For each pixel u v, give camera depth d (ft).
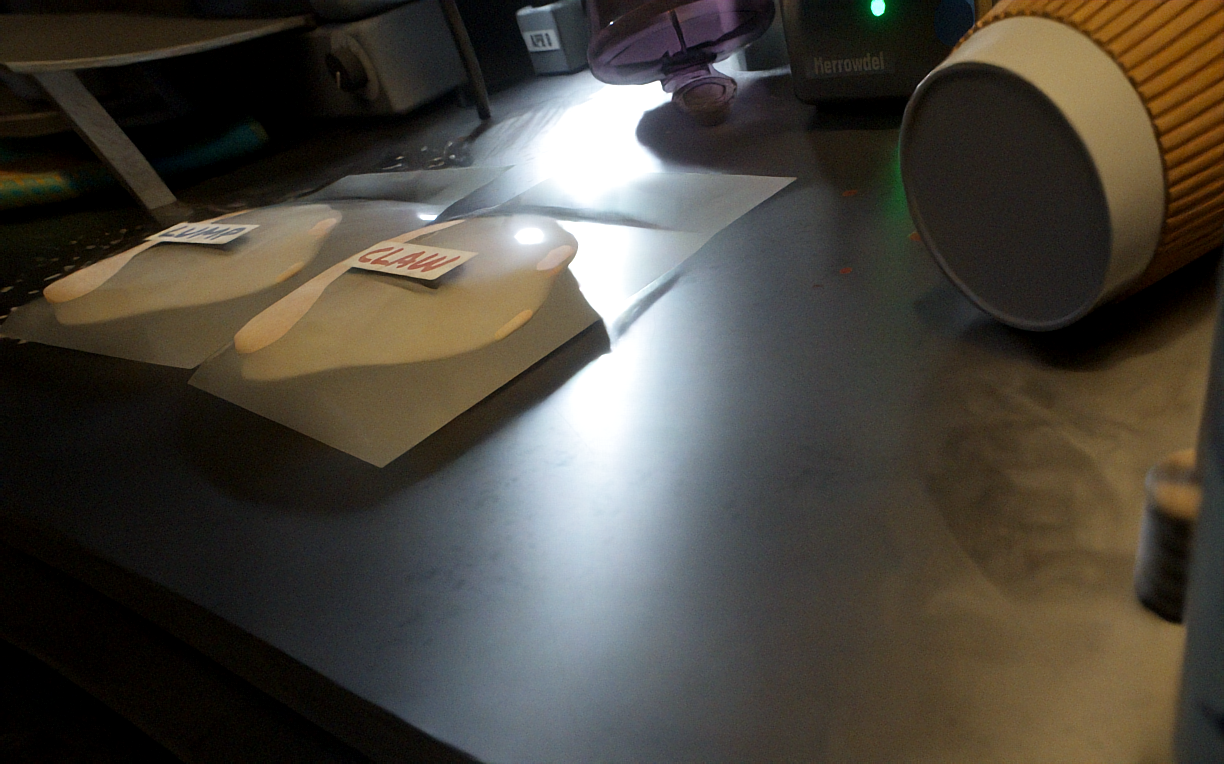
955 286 0.821
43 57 1.885
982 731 0.486
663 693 0.560
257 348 1.031
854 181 1.171
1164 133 0.610
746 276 1.017
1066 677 0.501
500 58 2.621
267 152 2.282
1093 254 0.666
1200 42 0.601
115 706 0.954
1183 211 0.651
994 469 0.655
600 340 0.975
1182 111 0.606
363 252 1.133
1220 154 0.631
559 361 0.958
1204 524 0.290
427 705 0.600
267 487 0.891
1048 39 0.611
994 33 0.641
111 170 1.964
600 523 0.715
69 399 1.202
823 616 0.580
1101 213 0.634
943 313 0.849
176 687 0.948
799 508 0.672
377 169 1.870
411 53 2.158
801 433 0.749
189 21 2.348
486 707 0.586
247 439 0.990
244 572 0.780
